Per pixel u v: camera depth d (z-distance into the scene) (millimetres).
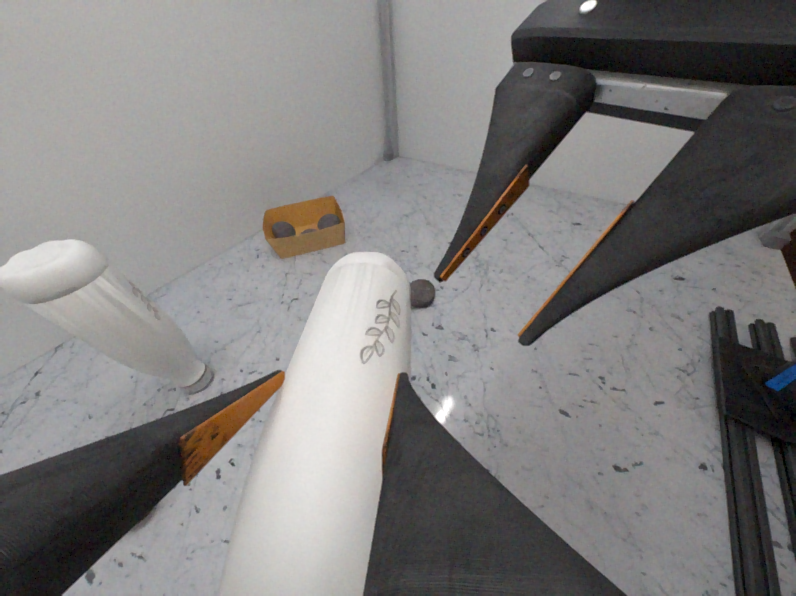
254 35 549
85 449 68
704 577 258
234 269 618
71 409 406
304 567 76
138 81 445
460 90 787
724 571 260
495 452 339
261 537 82
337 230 624
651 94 100
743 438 321
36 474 59
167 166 517
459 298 521
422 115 897
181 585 272
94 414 399
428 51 774
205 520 307
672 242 80
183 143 524
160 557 287
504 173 113
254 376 429
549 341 445
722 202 76
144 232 528
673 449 331
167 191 532
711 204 77
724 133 80
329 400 109
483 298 518
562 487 311
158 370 343
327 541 81
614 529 284
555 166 765
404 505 51
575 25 106
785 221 560
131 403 408
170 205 545
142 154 483
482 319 483
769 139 74
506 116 119
